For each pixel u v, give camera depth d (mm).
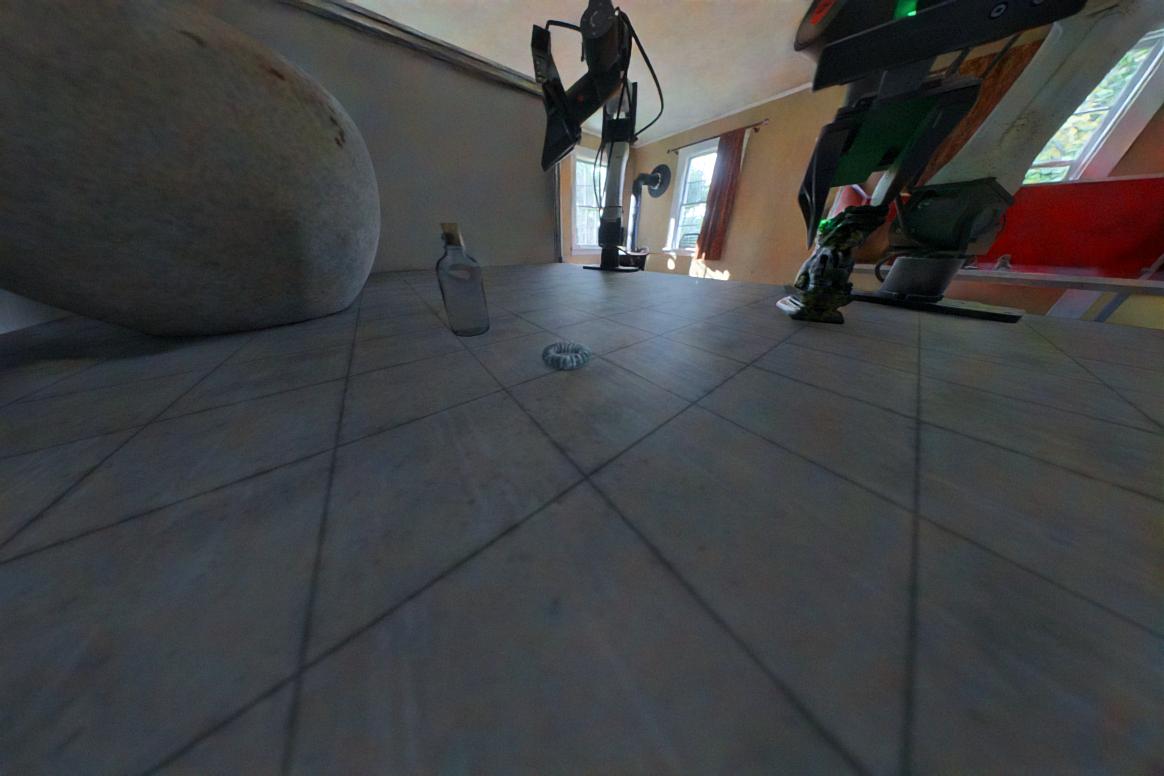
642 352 209
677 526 80
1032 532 77
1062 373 175
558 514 84
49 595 63
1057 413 133
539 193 994
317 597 64
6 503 86
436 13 1854
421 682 51
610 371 178
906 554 73
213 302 221
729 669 53
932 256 332
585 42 390
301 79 217
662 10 1832
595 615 61
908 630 58
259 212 205
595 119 3496
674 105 3127
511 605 63
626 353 207
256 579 67
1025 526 79
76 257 166
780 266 3272
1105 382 163
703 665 54
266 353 207
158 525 80
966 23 155
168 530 78
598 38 378
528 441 115
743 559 72
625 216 4878
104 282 181
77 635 57
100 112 143
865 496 90
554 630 59
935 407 138
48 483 93
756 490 92
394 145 699
